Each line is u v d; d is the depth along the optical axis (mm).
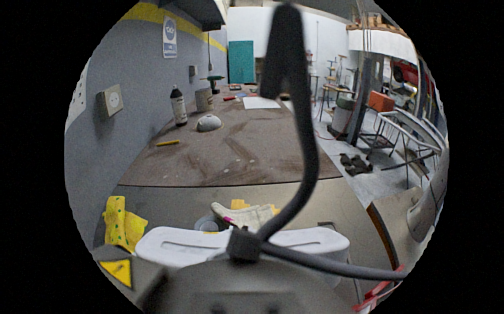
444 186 98
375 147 1850
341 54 4086
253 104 970
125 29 236
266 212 280
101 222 226
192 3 581
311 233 143
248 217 276
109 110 285
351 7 2895
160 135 635
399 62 3058
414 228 206
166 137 614
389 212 292
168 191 356
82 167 198
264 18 3406
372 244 219
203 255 98
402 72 3100
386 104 1523
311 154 51
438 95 82
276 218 54
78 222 110
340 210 307
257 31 3662
